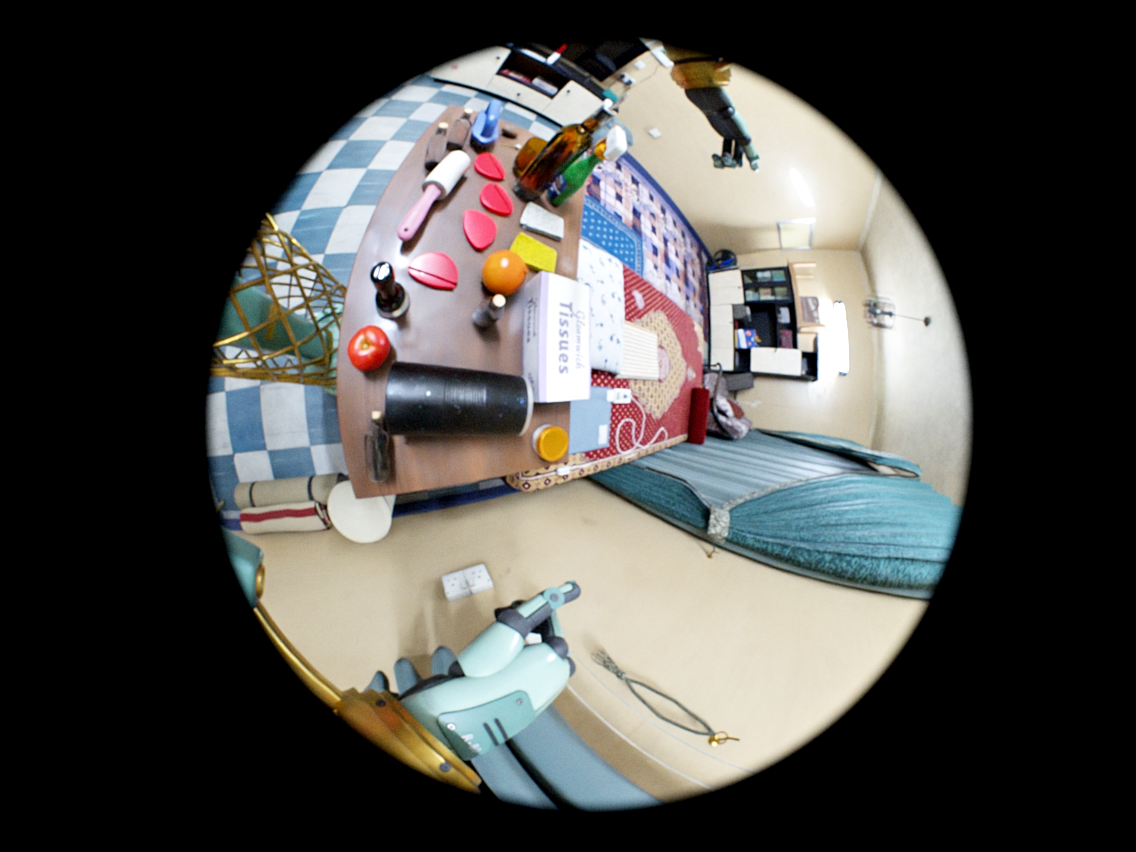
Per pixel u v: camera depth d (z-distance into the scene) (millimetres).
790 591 351
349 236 309
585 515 930
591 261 684
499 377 276
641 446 1299
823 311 1781
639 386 1200
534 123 572
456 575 454
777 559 429
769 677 135
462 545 621
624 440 1174
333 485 432
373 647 140
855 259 956
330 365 371
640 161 1263
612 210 1324
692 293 2577
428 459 282
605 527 842
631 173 1378
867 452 715
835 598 226
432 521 708
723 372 3315
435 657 129
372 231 129
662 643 320
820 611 223
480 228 245
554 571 579
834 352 1785
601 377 978
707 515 701
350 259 367
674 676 225
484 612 379
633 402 1180
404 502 757
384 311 180
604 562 633
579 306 356
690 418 1798
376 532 424
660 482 1025
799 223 1238
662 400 1413
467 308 285
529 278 346
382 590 308
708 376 2248
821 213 810
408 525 633
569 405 467
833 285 1490
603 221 1281
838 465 1146
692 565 588
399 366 181
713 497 965
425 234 194
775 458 1434
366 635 156
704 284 2960
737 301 2665
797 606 286
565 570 588
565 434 428
